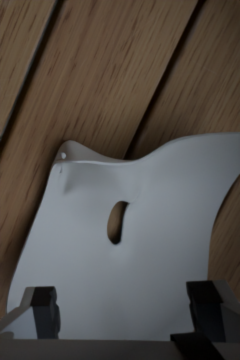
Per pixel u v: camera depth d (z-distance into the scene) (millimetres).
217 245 280
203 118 254
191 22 241
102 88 232
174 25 233
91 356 105
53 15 226
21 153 231
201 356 95
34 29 214
